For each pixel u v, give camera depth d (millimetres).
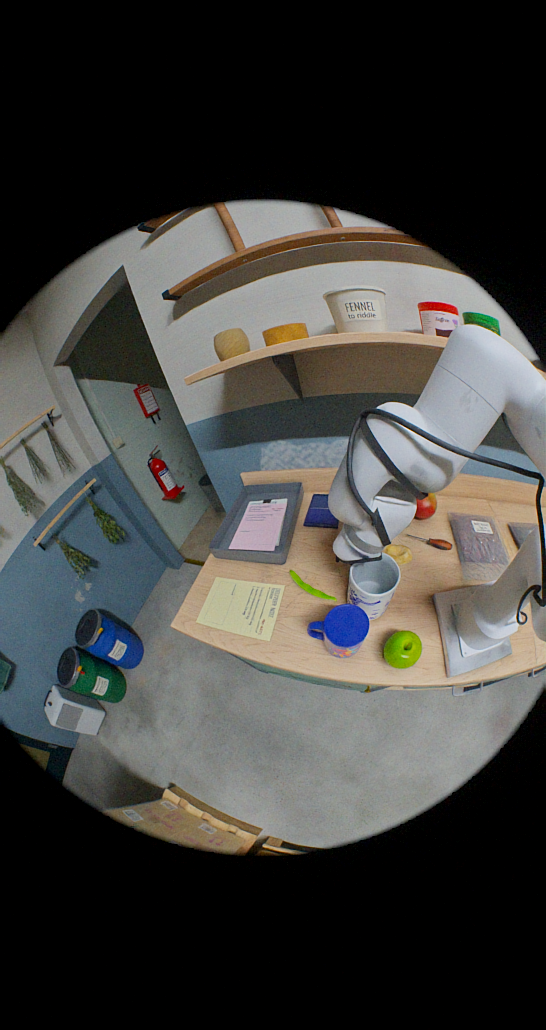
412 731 564
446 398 110
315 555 567
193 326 455
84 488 1098
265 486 812
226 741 806
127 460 1526
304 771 592
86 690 808
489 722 311
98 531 1332
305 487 776
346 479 219
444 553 429
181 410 716
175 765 676
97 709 895
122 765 614
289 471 750
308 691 953
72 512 1117
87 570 1236
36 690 589
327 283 275
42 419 766
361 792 392
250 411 648
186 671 1201
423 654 296
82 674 827
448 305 132
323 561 545
